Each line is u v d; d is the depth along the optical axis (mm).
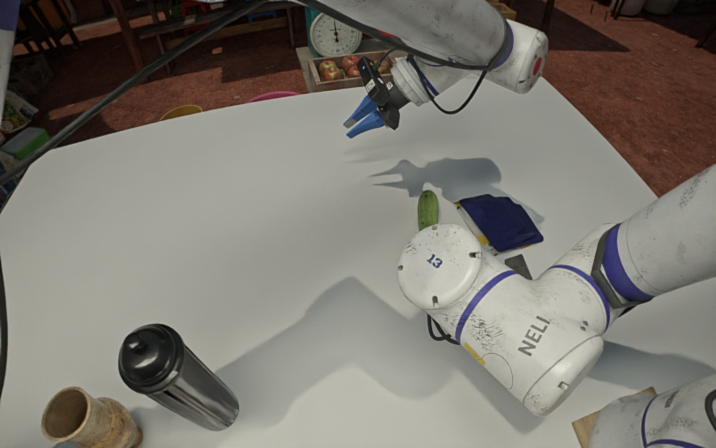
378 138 1011
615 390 549
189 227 823
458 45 357
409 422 550
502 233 757
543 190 874
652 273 276
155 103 2755
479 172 917
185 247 786
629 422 434
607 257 326
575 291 330
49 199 911
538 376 291
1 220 863
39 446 505
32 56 3221
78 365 602
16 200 916
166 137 1062
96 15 4791
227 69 3051
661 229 260
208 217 841
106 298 702
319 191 884
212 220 835
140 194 902
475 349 353
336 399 579
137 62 2846
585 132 1043
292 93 1709
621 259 307
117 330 655
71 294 706
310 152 979
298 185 899
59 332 646
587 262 353
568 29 3825
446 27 312
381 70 1286
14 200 917
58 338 637
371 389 589
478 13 333
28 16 3107
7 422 529
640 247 283
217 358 625
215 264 756
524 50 438
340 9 242
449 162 943
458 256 379
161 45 2863
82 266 756
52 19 4614
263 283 725
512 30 433
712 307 637
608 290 319
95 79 3236
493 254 744
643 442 392
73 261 765
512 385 316
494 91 1184
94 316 673
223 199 877
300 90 2727
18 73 2949
